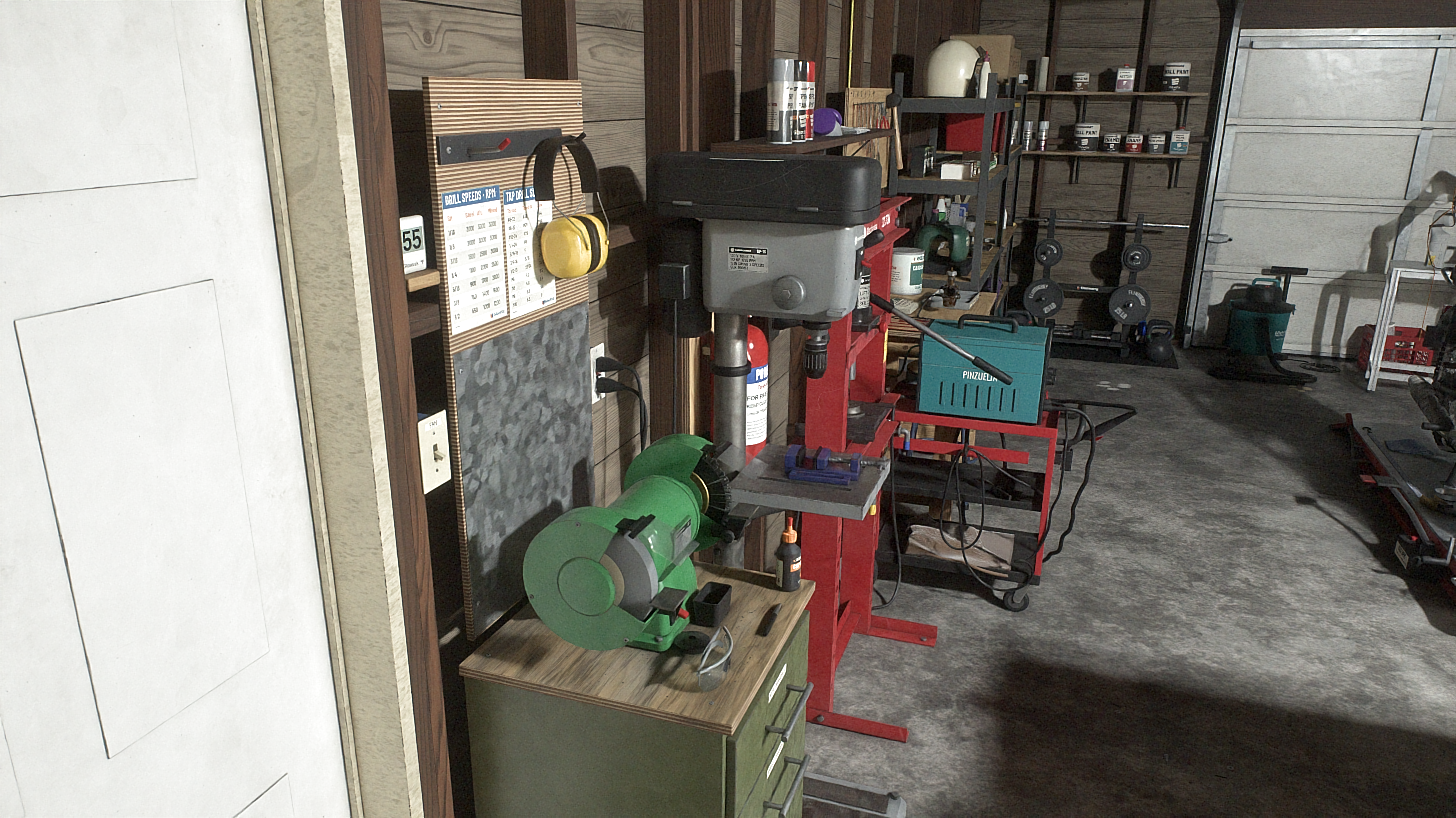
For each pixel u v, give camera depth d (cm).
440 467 152.9
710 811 153.7
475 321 155.9
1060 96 716.1
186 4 114.6
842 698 301.5
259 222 128.3
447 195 145.5
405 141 150.9
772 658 164.5
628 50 218.7
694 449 180.3
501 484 168.6
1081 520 428.9
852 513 202.3
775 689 169.4
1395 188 655.5
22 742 105.7
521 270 167.2
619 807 159.7
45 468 104.7
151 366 115.2
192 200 118.3
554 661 162.1
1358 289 679.3
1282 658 325.1
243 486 130.3
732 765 151.7
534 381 175.3
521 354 170.1
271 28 123.5
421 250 146.3
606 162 214.6
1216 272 702.6
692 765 152.3
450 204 146.4
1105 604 358.5
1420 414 576.5
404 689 151.1
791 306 199.6
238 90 122.9
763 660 162.9
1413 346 669.3
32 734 106.6
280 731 142.2
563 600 153.7
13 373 100.4
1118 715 294.5
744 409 219.3
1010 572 345.5
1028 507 339.1
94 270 107.5
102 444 110.3
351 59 125.6
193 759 127.8
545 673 158.7
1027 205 744.8
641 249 236.8
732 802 153.8
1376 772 270.7
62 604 108.3
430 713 158.5
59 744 109.8
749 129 292.9
